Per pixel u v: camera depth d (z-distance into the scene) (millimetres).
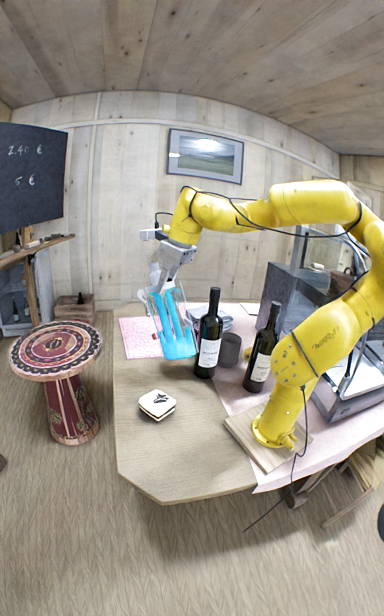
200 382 817
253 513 1037
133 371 846
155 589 684
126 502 1100
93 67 763
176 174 2070
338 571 564
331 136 1404
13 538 776
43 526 895
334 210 265
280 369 427
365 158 1383
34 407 1581
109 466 1279
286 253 2762
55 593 572
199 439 627
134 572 762
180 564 811
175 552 870
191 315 1092
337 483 1097
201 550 876
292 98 958
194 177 2126
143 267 2654
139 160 1941
